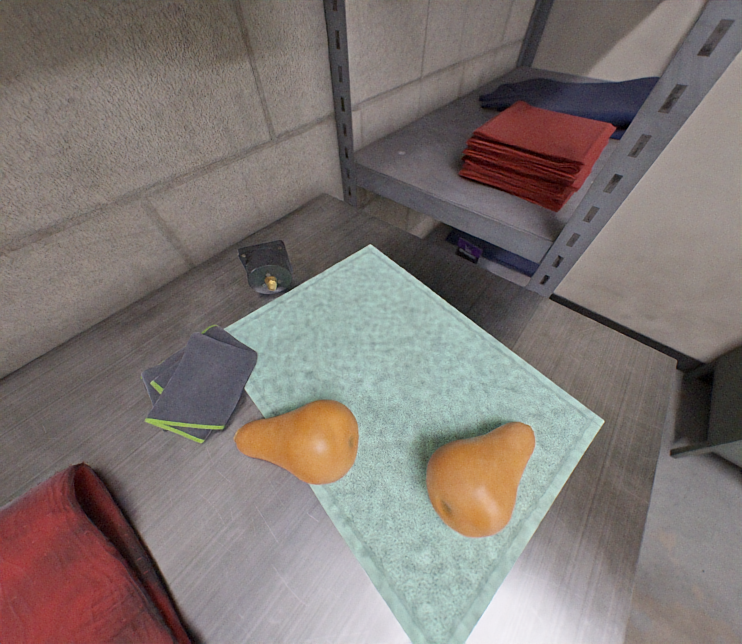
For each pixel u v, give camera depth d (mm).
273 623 202
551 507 243
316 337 344
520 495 245
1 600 186
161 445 274
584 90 707
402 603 205
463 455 207
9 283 286
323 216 505
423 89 630
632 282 1192
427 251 447
